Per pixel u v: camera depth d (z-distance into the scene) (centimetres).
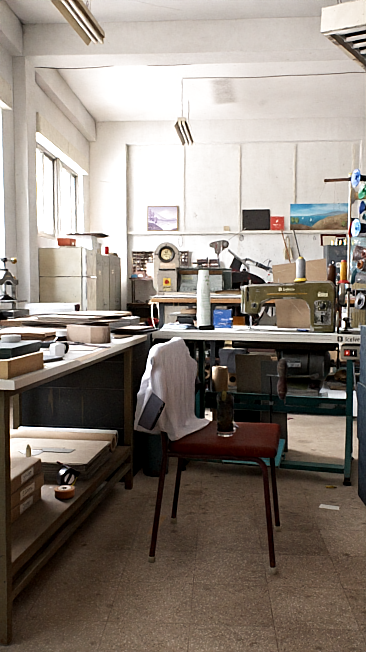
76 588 210.2
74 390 322.6
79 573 220.9
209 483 319.2
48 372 188.1
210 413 490.9
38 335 264.4
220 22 641.8
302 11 624.8
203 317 362.4
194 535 253.6
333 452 377.9
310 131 1019.6
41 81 737.2
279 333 321.2
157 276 756.1
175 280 754.1
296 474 334.3
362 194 276.1
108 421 320.2
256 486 314.5
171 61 670.6
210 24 642.6
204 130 1029.7
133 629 185.5
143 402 225.3
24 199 665.5
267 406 371.6
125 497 298.5
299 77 821.5
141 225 1060.8
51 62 674.5
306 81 837.8
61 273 718.1
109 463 277.7
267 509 219.5
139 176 1055.8
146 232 1052.5
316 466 323.0
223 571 222.2
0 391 172.9
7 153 641.5
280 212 1045.3
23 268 670.2
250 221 1046.1
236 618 191.4
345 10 356.8
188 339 344.5
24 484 218.3
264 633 183.4
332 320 325.9
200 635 182.3
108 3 606.2
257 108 964.1
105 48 650.5
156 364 218.3
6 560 175.9
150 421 218.6
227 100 921.9
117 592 207.4
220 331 335.4
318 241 1044.5
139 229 1061.4
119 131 1038.2
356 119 1014.0
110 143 1040.4
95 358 232.1
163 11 623.5
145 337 309.2
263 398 372.0
